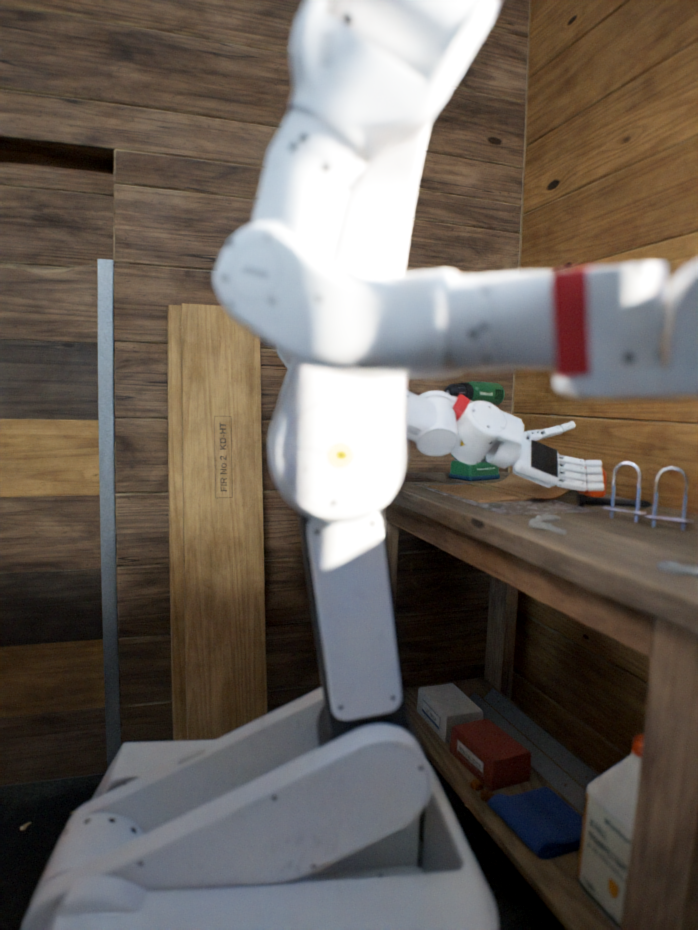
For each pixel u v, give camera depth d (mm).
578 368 459
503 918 1149
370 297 501
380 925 691
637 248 1365
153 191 1464
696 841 665
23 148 1427
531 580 958
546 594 922
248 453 1469
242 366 1477
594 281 436
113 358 1482
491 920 705
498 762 1254
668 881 694
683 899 673
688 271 474
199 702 1400
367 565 765
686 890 671
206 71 1467
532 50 1706
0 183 1447
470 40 503
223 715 1415
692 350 424
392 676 786
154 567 1564
